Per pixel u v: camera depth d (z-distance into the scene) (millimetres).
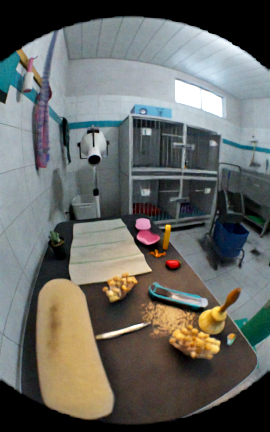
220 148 1532
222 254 1240
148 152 1952
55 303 241
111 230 761
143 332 298
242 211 1197
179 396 129
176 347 250
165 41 730
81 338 196
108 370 202
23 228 552
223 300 923
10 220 445
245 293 928
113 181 2054
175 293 387
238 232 1309
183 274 482
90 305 371
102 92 1437
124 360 228
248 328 410
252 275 1096
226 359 185
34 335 249
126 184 1635
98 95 1441
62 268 503
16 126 426
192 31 443
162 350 248
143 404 121
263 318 341
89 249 610
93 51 941
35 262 627
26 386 107
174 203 1725
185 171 1567
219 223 1294
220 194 1338
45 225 861
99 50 937
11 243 434
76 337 191
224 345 224
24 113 466
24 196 581
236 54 547
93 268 509
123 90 1481
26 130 533
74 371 127
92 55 1032
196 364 198
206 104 1845
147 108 1274
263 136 1637
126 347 260
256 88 1064
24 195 581
